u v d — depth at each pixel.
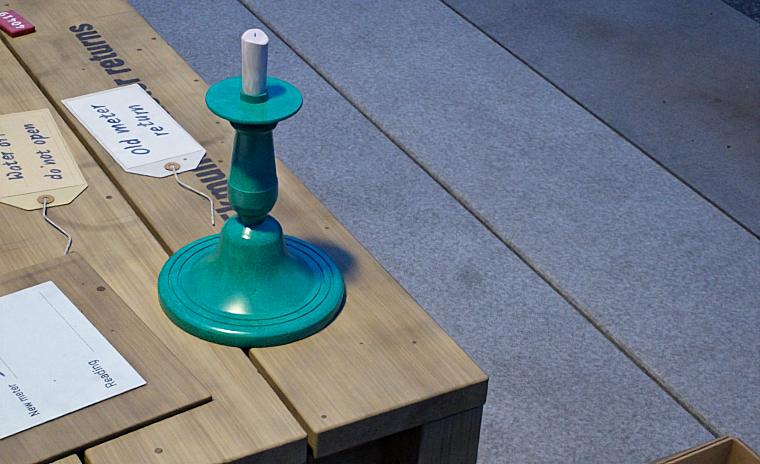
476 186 1.858
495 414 1.500
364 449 0.839
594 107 2.074
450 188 1.856
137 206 0.920
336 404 0.773
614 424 1.497
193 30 2.171
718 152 1.998
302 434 0.753
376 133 1.953
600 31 2.288
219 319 0.812
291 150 1.905
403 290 0.860
